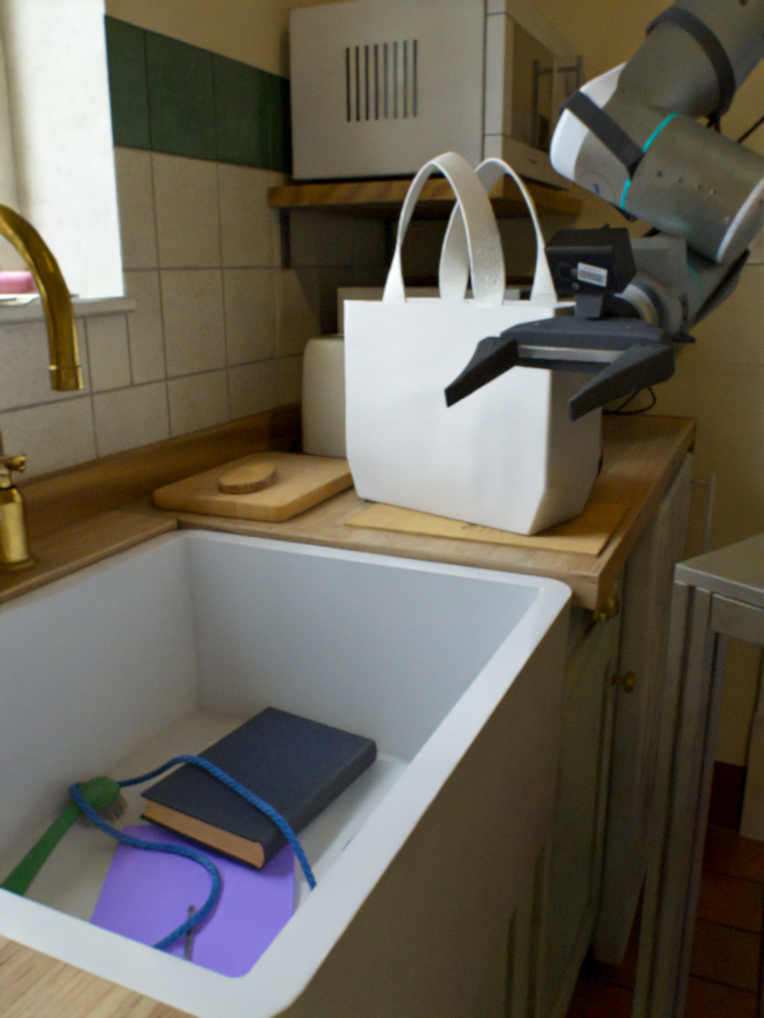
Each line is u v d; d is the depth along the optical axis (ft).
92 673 3.005
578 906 4.310
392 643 3.130
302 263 5.091
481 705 2.087
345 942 1.393
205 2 4.027
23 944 1.309
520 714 2.333
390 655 3.146
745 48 2.693
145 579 3.221
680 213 2.663
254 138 4.514
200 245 4.200
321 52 4.463
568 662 3.336
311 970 1.301
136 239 3.786
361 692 3.236
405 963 1.691
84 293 3.848
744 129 5.203
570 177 2.896
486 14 4.114
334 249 5.429
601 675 3.987
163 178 3.902
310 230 5.134
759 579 2.548
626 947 5.234
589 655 3.627
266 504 3.446
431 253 6.195
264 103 4.561
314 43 4.466
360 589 3.133
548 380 3.019
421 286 4.957
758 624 2.500
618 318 2.495
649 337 2.335
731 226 2.583
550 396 3.032
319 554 3.178
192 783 2.822
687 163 2.606
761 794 6.090
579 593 2.905
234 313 4.521
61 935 1.369
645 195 2.705
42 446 3.423
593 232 2.425
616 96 2.709
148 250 3.865
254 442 4.649
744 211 2.551
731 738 6.168
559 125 2.780
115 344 3.738
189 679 3.528
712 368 5.616
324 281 5.353
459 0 4.122
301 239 5.051
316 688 3.317
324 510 3.621
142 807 2.962
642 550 4.256
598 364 2.468
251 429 4.609
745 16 2.662
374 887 1.483
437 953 1.887
